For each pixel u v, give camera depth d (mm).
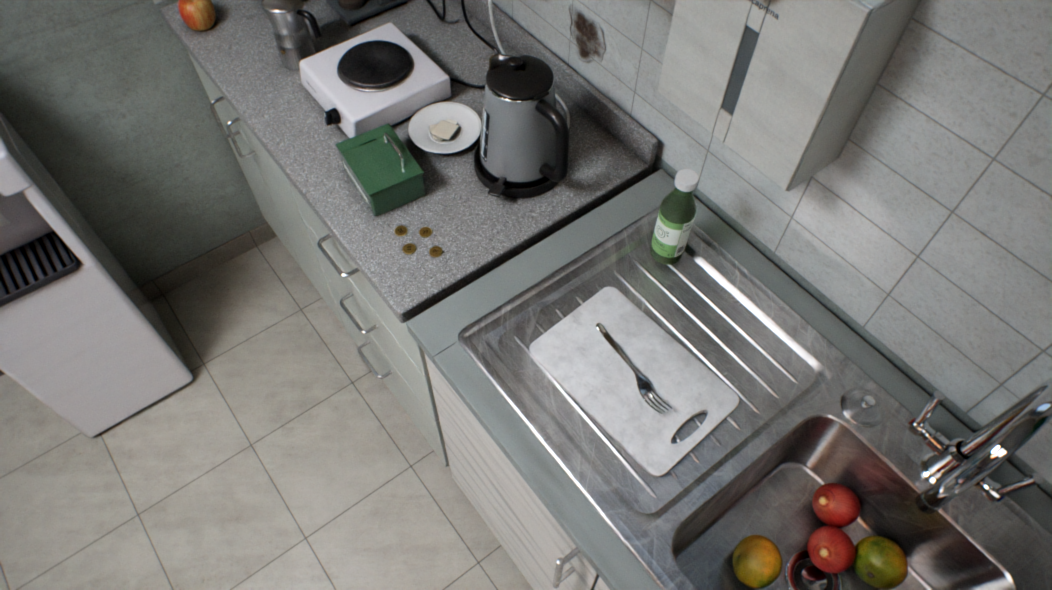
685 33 1028
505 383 1152
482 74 1573
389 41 1511
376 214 1339
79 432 2060
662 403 1127
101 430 2031
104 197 1966
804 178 1041
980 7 808
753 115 1002
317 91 1477
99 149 1863
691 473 1078
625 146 1454
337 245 1489
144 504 1946
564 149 1240
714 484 1062
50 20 1590
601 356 1173
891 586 1095
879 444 1099
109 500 1952
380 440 2053
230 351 2210
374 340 1757
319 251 1738
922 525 1087
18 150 1504
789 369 1177
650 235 1327
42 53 1625
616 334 1197
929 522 1072
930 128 932
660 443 1090
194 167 2078
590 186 1392
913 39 889
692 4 989
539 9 1514
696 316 1231
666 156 1418
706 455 1094
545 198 1374
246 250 2417
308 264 2038
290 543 1891
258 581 1838
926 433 1046
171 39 1784
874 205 1068
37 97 1683
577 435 1110
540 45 1535
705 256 1297
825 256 1204
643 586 984
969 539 1024
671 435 1098
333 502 1953
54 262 1598
